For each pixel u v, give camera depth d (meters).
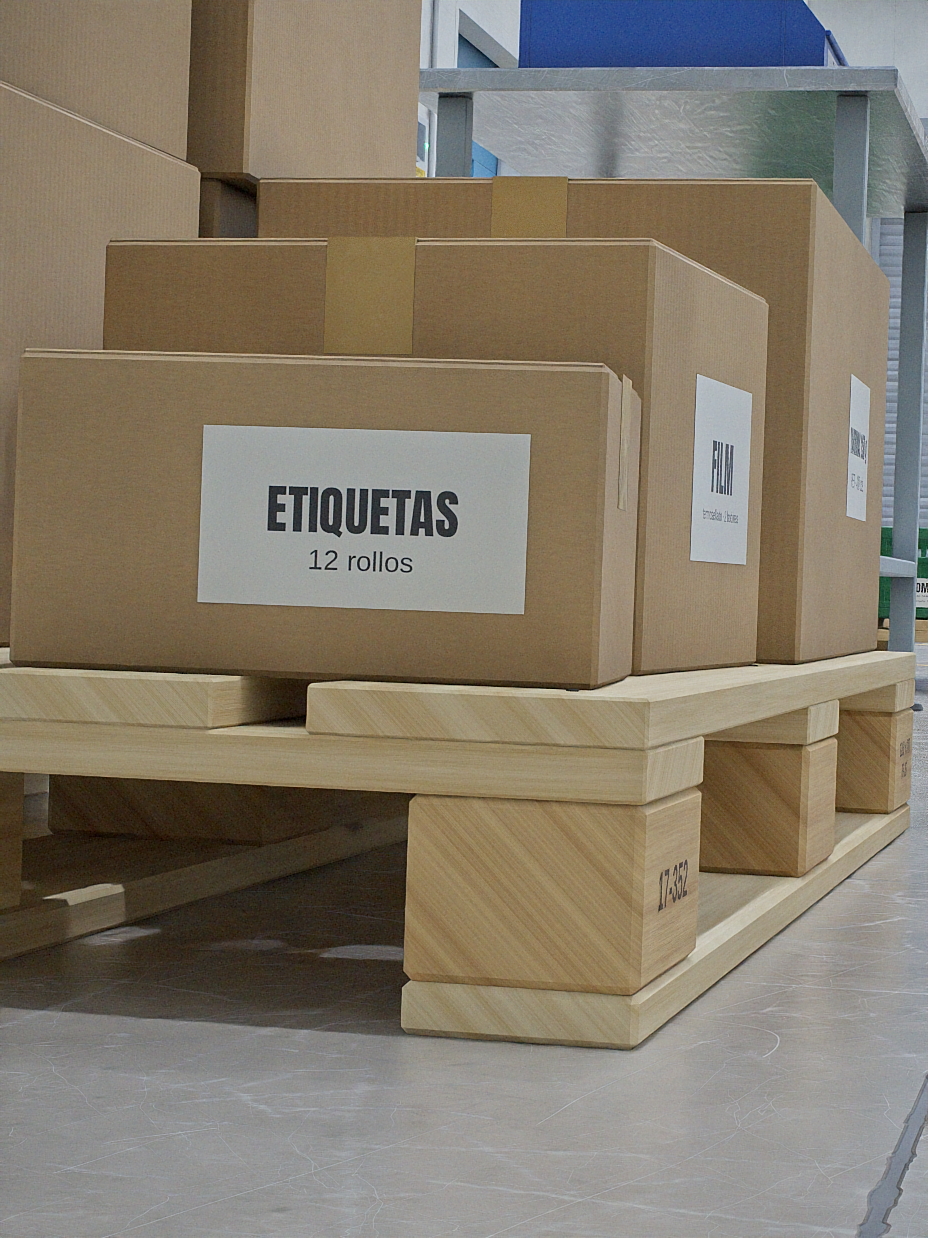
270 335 1.511
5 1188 0.875
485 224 1.829
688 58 3.745
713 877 1.676
